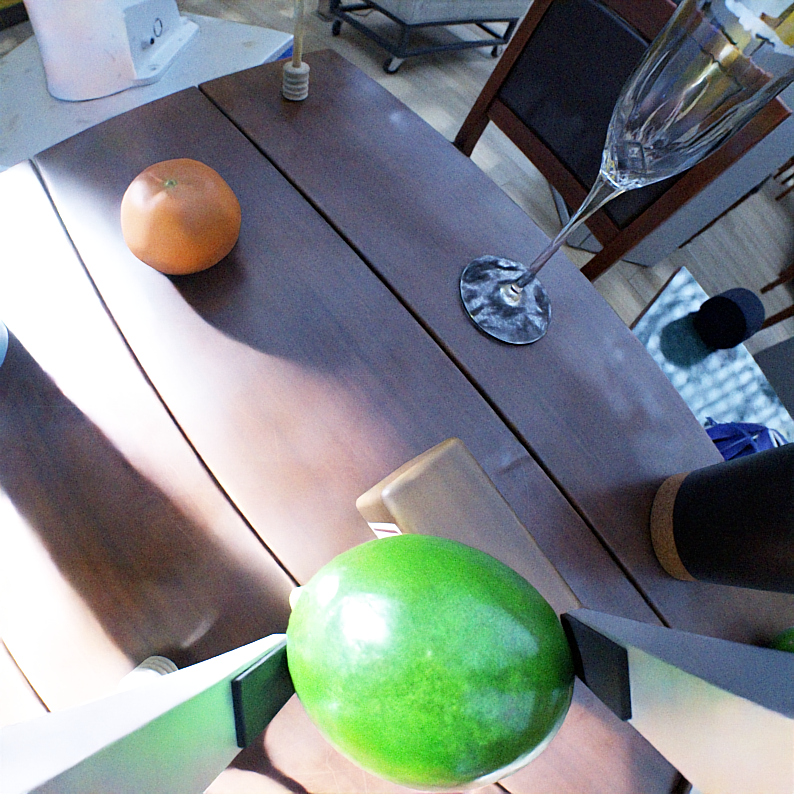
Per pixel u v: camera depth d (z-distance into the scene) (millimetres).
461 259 249
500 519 130
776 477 147
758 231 1971
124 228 163
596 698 182
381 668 58
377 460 197
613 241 595
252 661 66
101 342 180
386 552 77
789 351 1181
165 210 157
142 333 187
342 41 1512
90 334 180
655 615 206
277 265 217
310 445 192
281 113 258
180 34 387
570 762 168
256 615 162
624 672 53
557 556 204
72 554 148
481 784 56
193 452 178
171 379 185
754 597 229
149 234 160
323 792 141
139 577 154
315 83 278
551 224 1386
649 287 1428
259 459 184
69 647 135
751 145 371
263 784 136
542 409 229
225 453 181
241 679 58
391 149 269
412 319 226
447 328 230
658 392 258
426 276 238
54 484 155
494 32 1654
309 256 224
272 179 236
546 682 59
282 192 234
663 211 507
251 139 245
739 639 215
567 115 548
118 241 199
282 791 137
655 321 697
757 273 1777
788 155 821
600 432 235
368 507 154
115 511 160
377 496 131
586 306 264
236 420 187
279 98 263
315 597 73
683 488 209
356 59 1478
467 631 61
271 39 428
